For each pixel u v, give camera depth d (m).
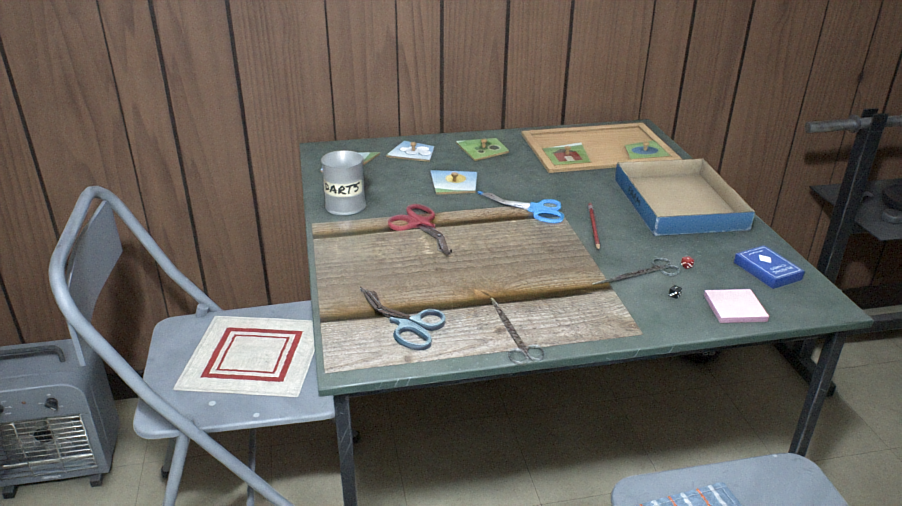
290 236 1.921
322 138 1.805
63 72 1.616
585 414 2.030
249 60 1.679
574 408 2.049
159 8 1.589
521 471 1.859
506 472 1.856
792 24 1.896
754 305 1.212
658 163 1.607
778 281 1.265
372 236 1.403
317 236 1.401
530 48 1.793
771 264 1.300
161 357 1.503
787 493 1.227
